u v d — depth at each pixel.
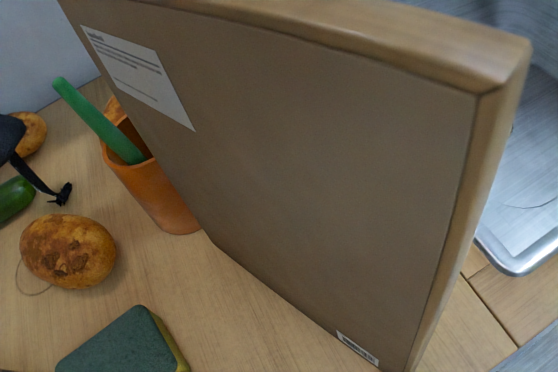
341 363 0.265
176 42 0.111
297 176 0.121
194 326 0.306
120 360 0.266
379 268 0.127
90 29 0.157
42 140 0.492
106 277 0.353
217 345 0.292
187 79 0.125
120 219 0.394
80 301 0.343
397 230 0.101
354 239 0.125
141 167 0.284
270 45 0.082
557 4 0.534
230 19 0.086
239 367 0.278
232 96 0.112
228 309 0.309
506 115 0.059
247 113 0.113
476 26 0.060
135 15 0.116
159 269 0.346
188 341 0.299
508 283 0.268
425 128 0.068
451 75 0.056
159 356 0.263
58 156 0.489
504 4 0.616
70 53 0.547
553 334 0.980
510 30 0.648
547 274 0.264
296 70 0.082
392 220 0.099
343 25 0.067
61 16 0.503
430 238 0.092
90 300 0.341
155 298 0.329
